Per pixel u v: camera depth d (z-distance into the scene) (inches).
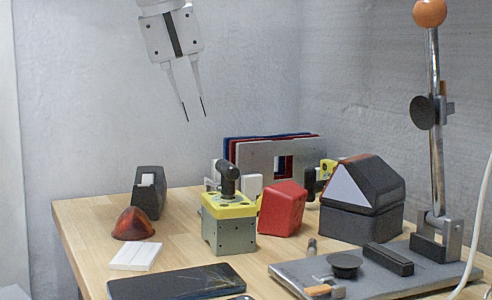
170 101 43.62
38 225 40.88
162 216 36.89
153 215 35.75
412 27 35.32
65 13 38.96
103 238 32.60
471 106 31.45
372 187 31.16
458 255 28.05
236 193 32.53
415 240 29.11
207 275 26.67
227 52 45.00
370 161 33.28
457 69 32.19
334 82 43.69
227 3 44.20
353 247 31.74
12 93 37.83
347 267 25.49
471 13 30.99
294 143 41.12
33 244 40.98
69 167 41.09
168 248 31.17
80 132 40.97
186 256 30.04
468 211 32.20
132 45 41.47
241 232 30.26
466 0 31.24
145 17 31.42
